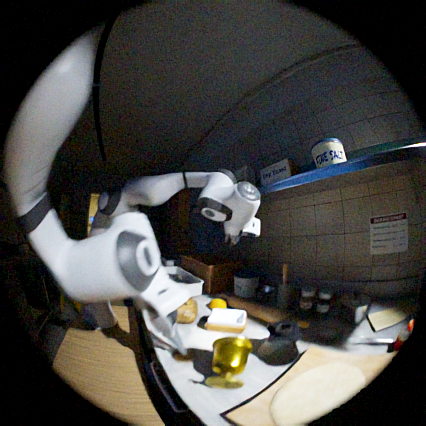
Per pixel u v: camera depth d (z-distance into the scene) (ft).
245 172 2.561
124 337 1.204
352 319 0.671
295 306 1.430
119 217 0.680
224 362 0.531
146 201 1.450
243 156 3.433
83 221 6.651
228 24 0.862
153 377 1.408
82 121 2.912
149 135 5.107
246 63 2.095
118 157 6.380
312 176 1.246
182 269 2.983
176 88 2.952
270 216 2.678
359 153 1.212
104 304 1.404
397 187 0.700
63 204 4.793
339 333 0.618
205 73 2.496
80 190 6.595
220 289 2.298
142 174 9.099
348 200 1.446
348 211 1.444
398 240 0.670
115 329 1.305
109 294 0.384
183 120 4.486
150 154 6.673
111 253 0.392
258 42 1.336
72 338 0.578
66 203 5.190
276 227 2.541
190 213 5.872
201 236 4.946
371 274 0.983
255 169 3.076
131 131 4.585
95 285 0.353
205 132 5.304
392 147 0.646
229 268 2.462
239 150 3.573
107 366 0.518
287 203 2.376
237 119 3.703
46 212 0.268
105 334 1.083
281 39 1.054
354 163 0.834
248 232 1.526
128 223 0.636
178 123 4.626
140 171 8.583
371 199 1.118
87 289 0.344
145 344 1.994
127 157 6.578
